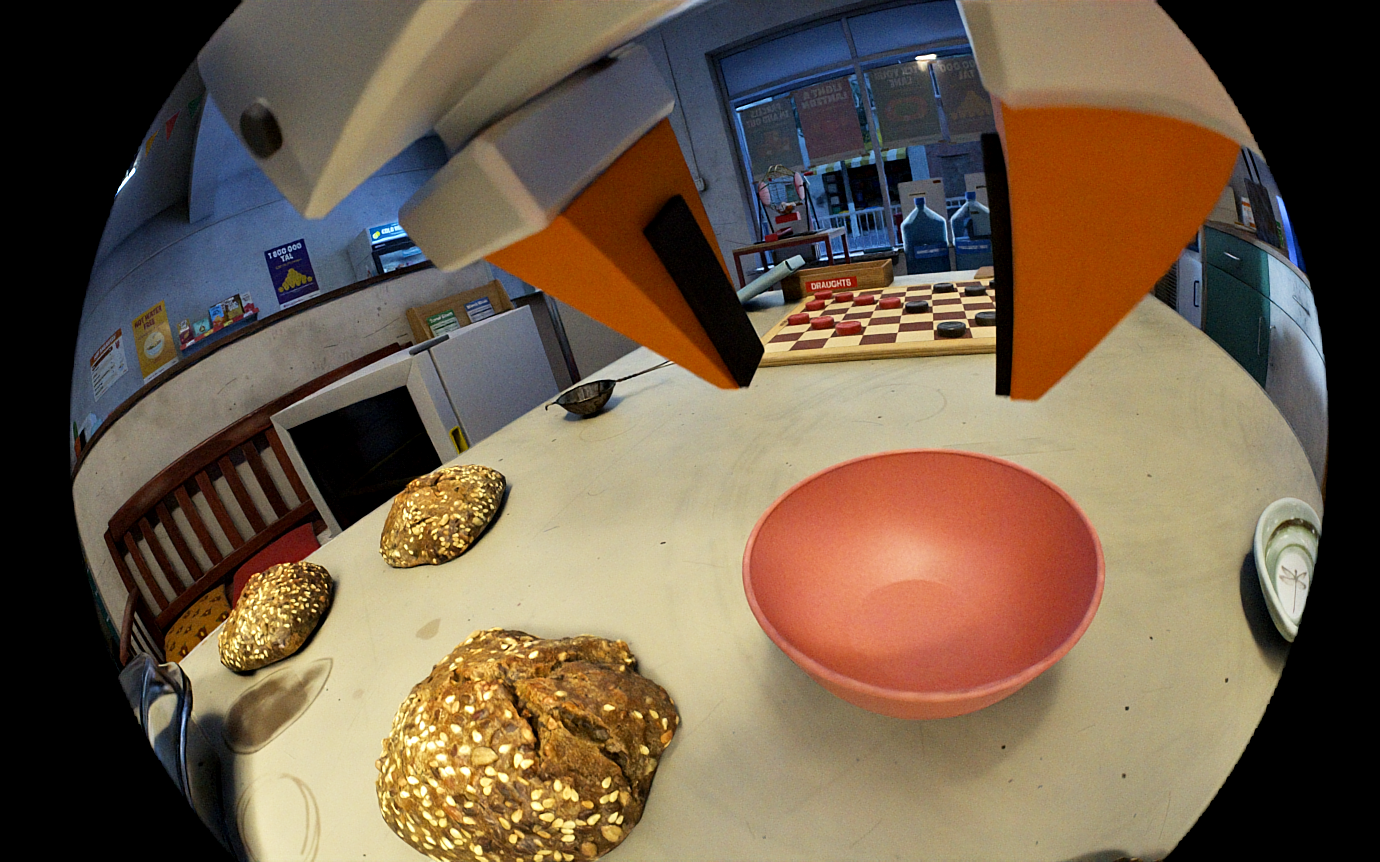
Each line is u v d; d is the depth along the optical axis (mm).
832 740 128
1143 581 131
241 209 2487
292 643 209
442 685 135
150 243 1667
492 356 865
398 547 289
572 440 442
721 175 3051
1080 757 89
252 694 179
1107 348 327
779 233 2570
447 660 160
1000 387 51
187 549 987
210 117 1116
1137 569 138
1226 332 996
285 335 1396
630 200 53
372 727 161
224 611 875
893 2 1973
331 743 151
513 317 966
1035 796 86
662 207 58
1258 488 125
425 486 318
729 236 3263
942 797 99
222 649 190
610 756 122
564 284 60
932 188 2473
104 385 1390
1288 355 527
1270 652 55
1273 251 480
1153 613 117
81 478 451
